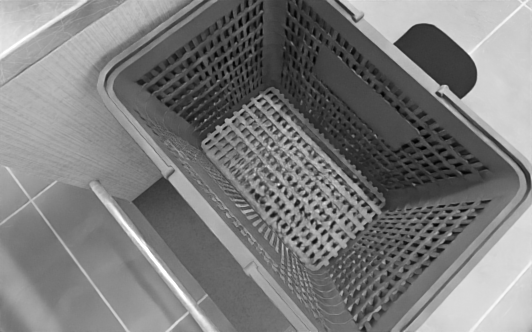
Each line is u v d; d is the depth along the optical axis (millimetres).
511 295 903
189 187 360
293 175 616
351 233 590
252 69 588
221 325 880
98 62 404
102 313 885
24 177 976
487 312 893
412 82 400
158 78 445
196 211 353
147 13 399
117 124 534
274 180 643
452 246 367
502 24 1117
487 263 923
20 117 385
